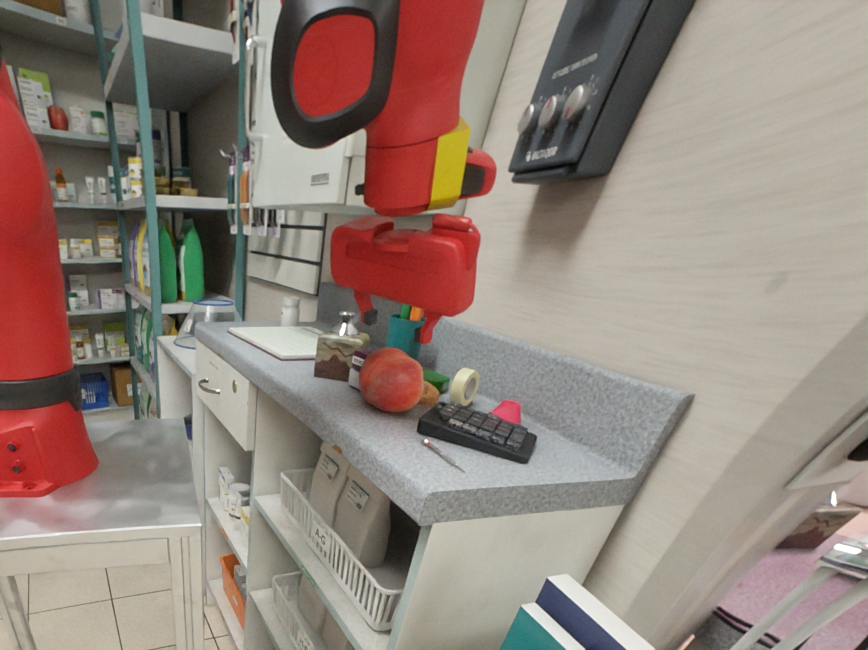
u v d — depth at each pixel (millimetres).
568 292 624
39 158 409
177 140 2150
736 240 473
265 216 1246
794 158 444
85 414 3044
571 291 620
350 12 377
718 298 487
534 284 668
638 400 552
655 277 531
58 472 639
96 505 615
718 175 482
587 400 614
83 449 662
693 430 523
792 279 445
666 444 551
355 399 720
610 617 341
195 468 1503
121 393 3020
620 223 555
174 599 655
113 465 704
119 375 2941
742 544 538
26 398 573
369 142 449
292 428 1006
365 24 380
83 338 2882
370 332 1048
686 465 536
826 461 458
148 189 1434
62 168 2378
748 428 480
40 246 463
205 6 1591
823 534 775
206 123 1763
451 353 833
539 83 562
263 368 842
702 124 491
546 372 662
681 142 504
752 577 717
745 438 483
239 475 1502
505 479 535
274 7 769
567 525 597
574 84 530
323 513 975
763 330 462
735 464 494
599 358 605
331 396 724
